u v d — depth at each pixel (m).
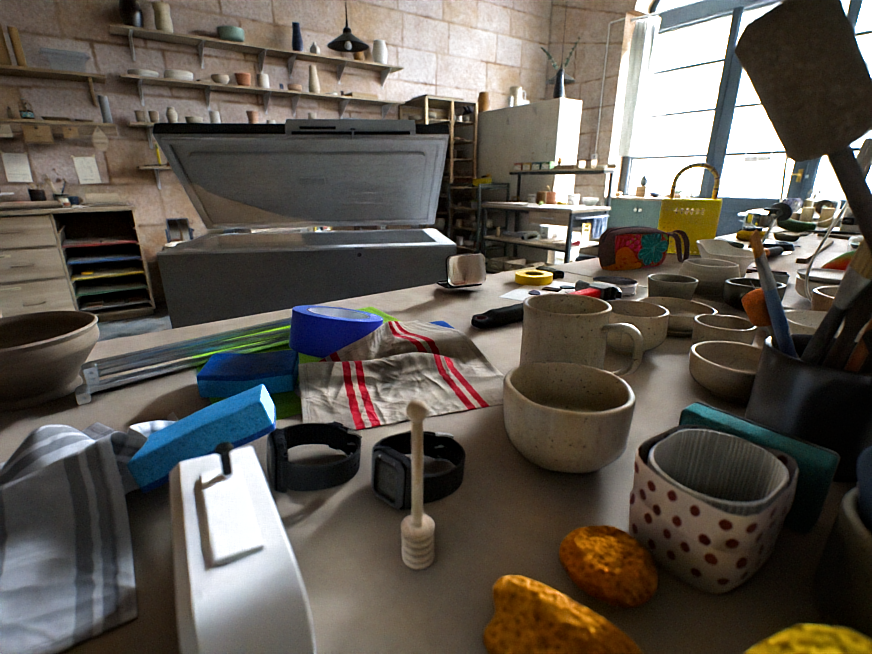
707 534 0.237
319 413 0.444
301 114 4.534
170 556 0.280
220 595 0.170
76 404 0.471
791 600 0.247
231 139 1.796
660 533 0.260
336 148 1.903
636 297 0.860
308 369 0.486
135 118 3.775
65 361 0.465
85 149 3.644
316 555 0.279
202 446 0.330
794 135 0.218
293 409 0.454
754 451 0.284
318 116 4.635
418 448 0.247
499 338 0.650
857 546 0.216
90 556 0.270
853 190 0.224
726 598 0.248
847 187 0.225
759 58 0.210
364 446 0.392
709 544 0.237
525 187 4.803
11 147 3.394
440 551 0.281
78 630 0.233
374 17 4.699
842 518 0.229
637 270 1.103
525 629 0.209
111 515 0.293
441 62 5.284
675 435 0.297
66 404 0.471
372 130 1.830
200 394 0.475
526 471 0.357
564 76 4.987
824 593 0.237
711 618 0.237
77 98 3.535
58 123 3.333
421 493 0.259
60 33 3.386
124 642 0.228
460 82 5.505
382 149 1.933
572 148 4.519
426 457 0.376
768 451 0.282
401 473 0.304
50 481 0.290
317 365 0.493
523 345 0.475
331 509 0.318
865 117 0.203
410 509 0.317
